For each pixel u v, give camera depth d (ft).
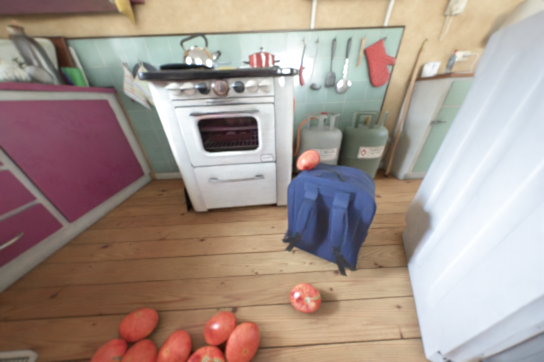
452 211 1.640
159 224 3.222
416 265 2.045
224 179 2.988
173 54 3.554
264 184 3.113
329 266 2.302
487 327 1.024
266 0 3.202
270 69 2.163
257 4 3.226
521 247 0.943
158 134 4.410
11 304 2.012
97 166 3.336
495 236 1.127
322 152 3.679
